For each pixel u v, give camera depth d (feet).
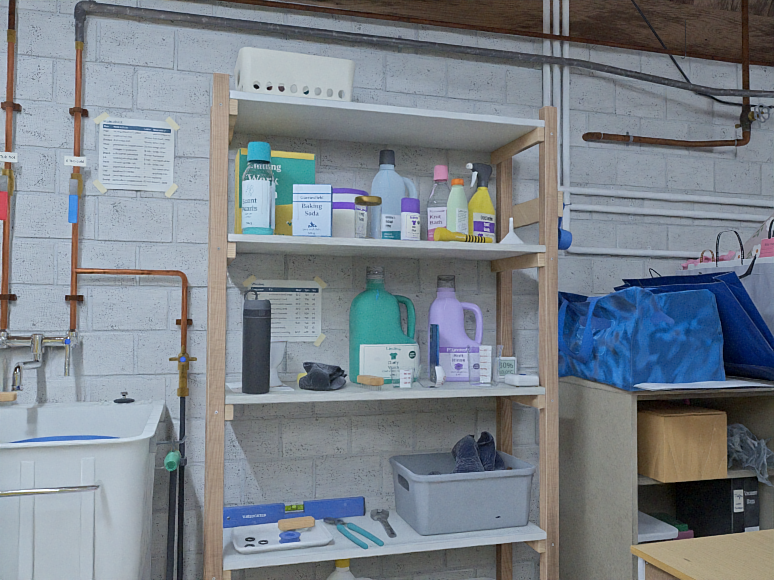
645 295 5.678
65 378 5.706
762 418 6.435
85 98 5.808
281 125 5.891
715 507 6.470
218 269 5.080
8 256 5.504
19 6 5.683
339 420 6.333
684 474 5.705
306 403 6.247
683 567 4.486
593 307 5.804
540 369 5.908
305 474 6.228
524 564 6.806
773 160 7.858
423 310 6.597
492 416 6.763
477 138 6.291
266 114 5.565
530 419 6.879
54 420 5.311
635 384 5.433
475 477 5.682
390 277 6.521
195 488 5.952
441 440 6.607
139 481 4.119
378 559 6.401
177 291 5.967
